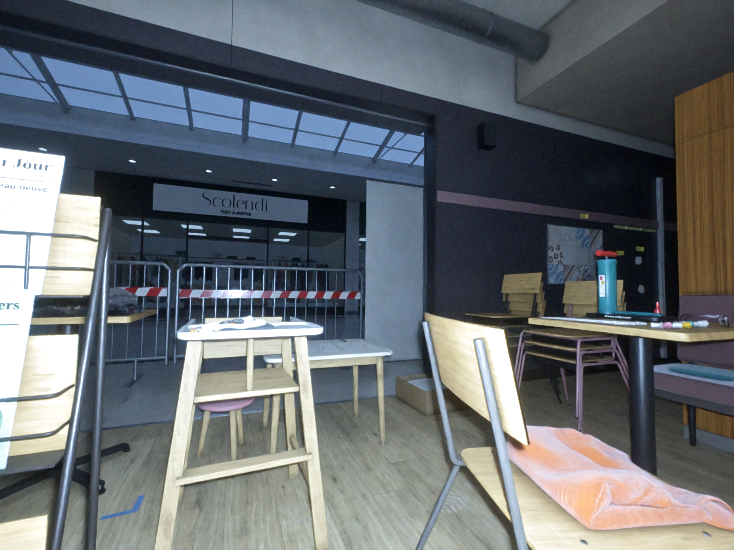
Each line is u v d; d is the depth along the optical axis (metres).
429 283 3.022
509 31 2.878
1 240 0.613
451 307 3.014
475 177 3.164
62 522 0.548
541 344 2.190
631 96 3.268
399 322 4.153
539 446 0.753
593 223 3.740
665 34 2.495
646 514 0.585
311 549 1.117
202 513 1.290
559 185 3.567
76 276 0.673
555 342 2.171
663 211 4.216
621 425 2.208
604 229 3.803
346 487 1.468
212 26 2.365
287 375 1.324
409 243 4.244
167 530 0.955
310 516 1.278
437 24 2.735
